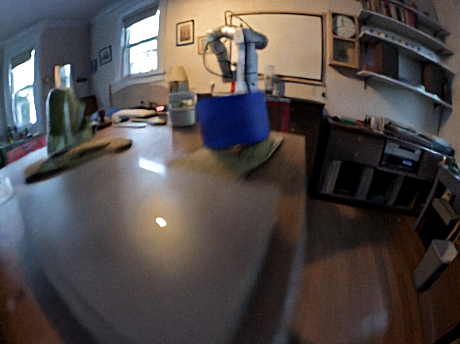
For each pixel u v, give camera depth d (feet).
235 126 0.798
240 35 2.852
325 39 4.283
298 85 5.311
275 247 0.401
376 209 4.391
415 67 3.052
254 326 0.229
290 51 4.899
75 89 8.570
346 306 2.043
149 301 0.188
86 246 0.253
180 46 6.274
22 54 4.548
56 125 0.758
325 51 4.465
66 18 5.465
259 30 4.958
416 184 3.590
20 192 0.508
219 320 0.172
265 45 3.130
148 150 1.010
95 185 0.450
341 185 5.276
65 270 0.194
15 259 0.225
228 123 0.796
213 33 3.636
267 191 0.451
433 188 2.631
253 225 0.338
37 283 0.207
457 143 2.217
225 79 4.619
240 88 3.318
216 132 0.831
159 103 7.455
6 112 5.266
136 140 1.209
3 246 0.233
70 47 7.033
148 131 1.450
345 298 2.195
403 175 3.638
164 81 7.192
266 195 0.434
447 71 1.953
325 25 4.056
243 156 0.791
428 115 3.383
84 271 0.205
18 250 0.255
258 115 0.818
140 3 5.861
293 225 0.469
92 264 0.222
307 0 3.861
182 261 0.258
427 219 2.734
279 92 5.663
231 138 0.818
